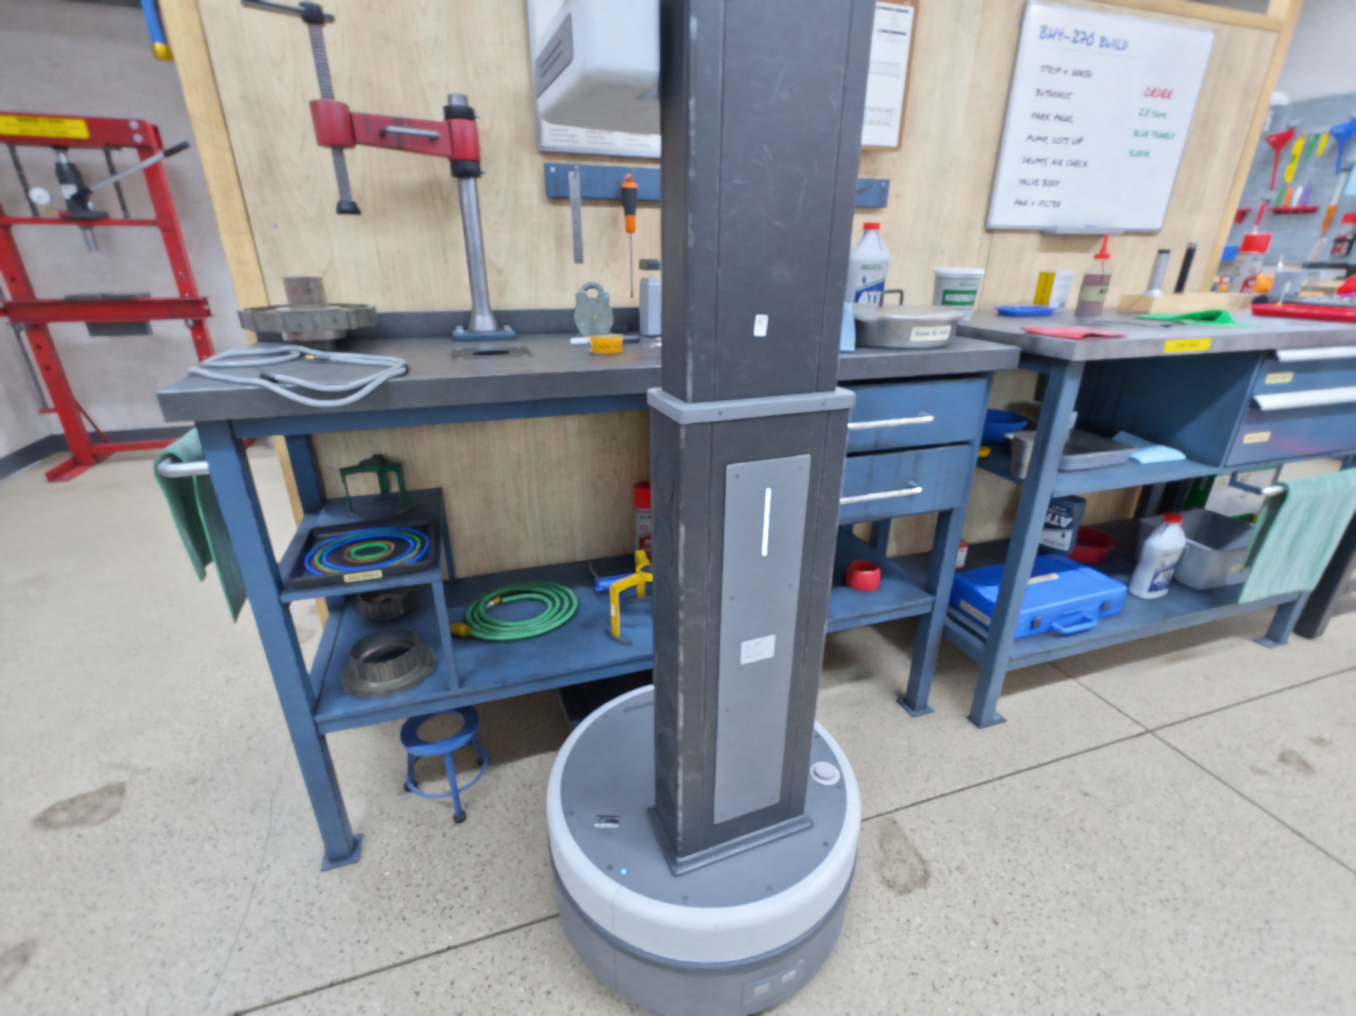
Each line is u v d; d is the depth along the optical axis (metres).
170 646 1.782
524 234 1.275
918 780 1.349
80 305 2.971
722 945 0.832
